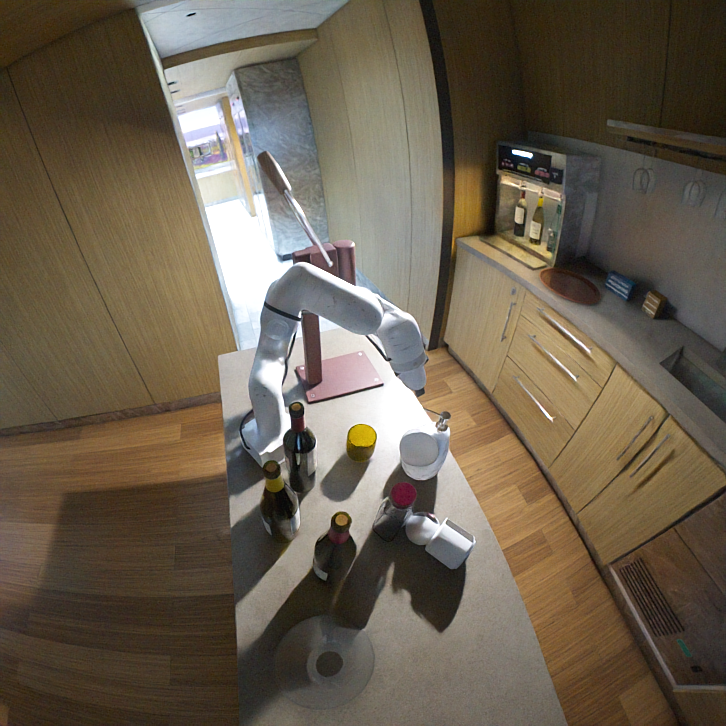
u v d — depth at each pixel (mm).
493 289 1329
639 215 547
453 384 1778
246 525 707
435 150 1352
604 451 626
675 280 424
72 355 2133
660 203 417
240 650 467
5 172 1431
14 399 2408
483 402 1574
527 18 636
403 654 356
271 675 409
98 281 1818
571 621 467
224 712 789
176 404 2386
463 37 896
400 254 2178
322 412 919
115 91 1235
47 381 2279
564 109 754
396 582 480
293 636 464
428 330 2018
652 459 382
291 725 312
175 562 1459
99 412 2457
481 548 447
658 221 452
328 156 2972
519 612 299
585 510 681
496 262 1236
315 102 2722
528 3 567
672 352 395
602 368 656
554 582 643
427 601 420
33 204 1544
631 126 364
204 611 1210
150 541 1594
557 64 644
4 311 1930
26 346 2094
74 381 2271
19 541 1737
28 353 2129
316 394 968
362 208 2615
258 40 2060
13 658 1072
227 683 900
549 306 936
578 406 796
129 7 980
